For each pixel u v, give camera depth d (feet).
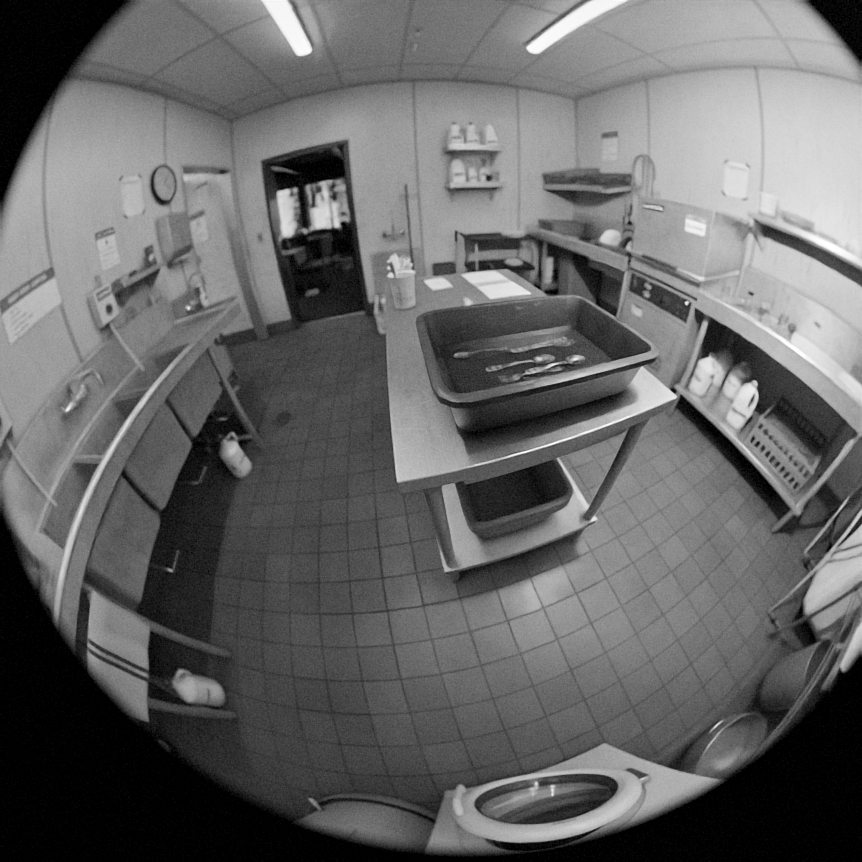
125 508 1.169
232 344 9.674
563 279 10.130
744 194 3.774
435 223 9.893
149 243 3.168
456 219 10.012
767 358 4.203
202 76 2.215
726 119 3.212
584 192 9.914
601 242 7.243
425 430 1.844
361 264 9.885
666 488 4.073
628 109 6.076
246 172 6.690
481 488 3.584
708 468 4.193
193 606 1.859
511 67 5.931
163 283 3.841
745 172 3.479
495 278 4.619
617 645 2.068
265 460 4.886
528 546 2.972
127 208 2.204
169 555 2.409
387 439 5.577
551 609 2.734
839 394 1.475
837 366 2.105
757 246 3.919
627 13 2.077
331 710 1.312
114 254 2.129
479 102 7.724
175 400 2.646
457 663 2.164
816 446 2.470
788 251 3.101
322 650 2.086
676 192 5.834
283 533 3.584
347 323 10.541
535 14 2.933
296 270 13.192
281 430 5.677
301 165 21.991
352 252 24.666
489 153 8.852
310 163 22.294
